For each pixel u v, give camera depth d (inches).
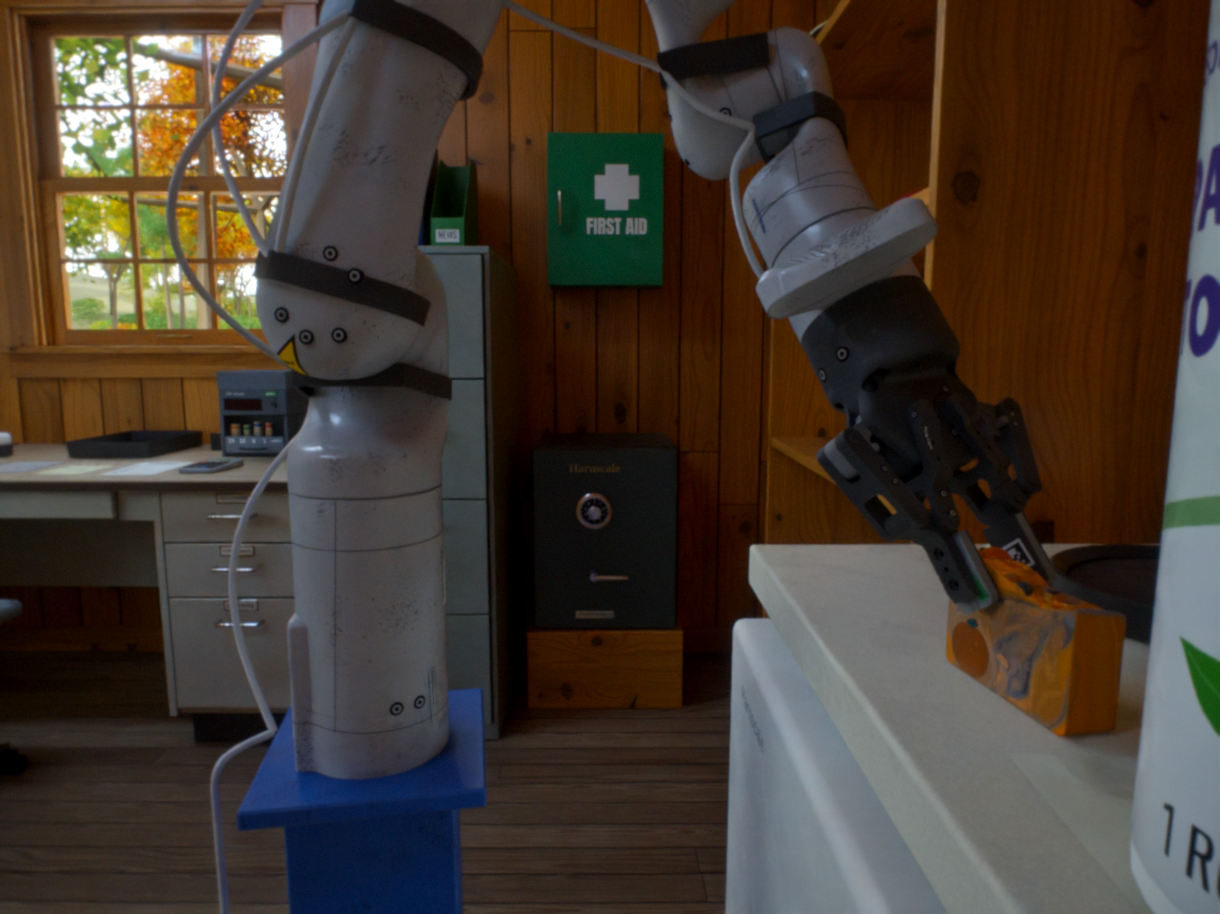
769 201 17.52
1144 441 32.74
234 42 17.99
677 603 105.86
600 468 86.10
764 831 19.81
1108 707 12.90
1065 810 10.86
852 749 14.91
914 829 11.86
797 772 16.45
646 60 18.47
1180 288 31.88
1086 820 10.62
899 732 13.16
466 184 94.41
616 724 85.85
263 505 76.15
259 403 88.82
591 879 60.67
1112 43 30.54
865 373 15.71
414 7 15.37
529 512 103.96
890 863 13.02
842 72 54.10
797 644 19.28
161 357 100.11
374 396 19.11
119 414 101.70
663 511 86.82
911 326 15.56
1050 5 30.33
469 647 80.25
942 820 10.89
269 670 78.47
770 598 22.50
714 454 103.11
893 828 13.98
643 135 92.00
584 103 96.91
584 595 88.07
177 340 101.97
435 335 19.06
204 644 78.04
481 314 75.64
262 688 78.73
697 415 102.38
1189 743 8.15
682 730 84.52
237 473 78.25
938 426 15.45
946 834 10.74
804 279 14.97
